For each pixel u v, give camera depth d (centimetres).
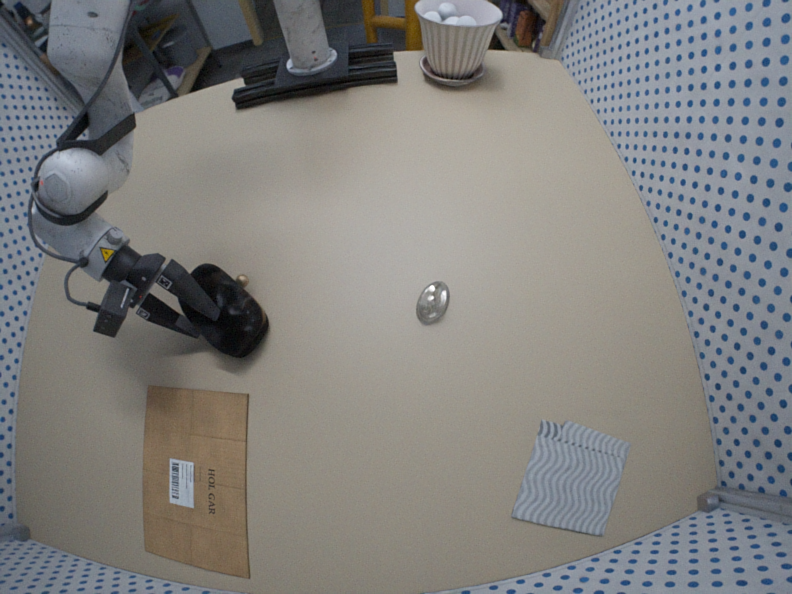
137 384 44.7
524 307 48.8
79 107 57.2
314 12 49.2
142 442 41.7
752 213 31.3
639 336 47.2
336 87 64.8
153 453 40.9
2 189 39.6
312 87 63.8
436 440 42.9
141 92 155.9
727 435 37.9
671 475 39.8
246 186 56.7
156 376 45.2
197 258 51.9
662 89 41.9
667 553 30.1
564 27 61.9
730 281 37.3
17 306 45.1
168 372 45.5
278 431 43.1
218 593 33.7
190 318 43.6
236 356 44.8
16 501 35.3
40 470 38.2
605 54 53.3
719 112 32.3
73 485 38.1
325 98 64.5
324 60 60.8
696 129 37.7
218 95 67.4
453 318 48.3
